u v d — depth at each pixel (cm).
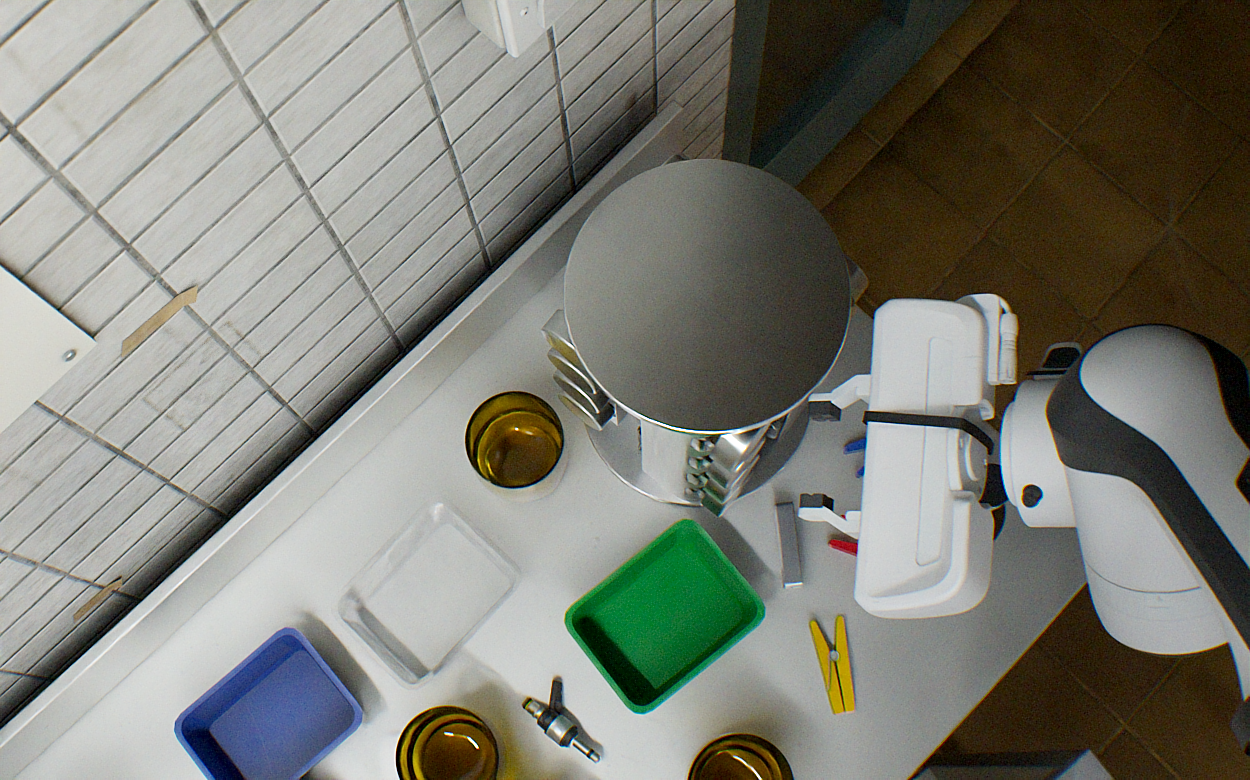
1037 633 100.5
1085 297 190.6
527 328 119.1
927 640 102.3
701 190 92.3
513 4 76.7
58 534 94.0
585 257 92.3
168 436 95.5
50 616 103.2
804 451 110.0
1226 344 183.1
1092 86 201.9
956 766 140.2
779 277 88.9
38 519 90.3
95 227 71.5
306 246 90.2
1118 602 65.4
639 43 106.6
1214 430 57.8
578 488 113.0
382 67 81.0
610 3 97.6
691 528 105.3
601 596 106.8
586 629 108.5
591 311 90.9
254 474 112.2
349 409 110.5
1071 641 173.8
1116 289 189.9
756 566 107.5
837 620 103.4
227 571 113.8
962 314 83.9
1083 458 62.9
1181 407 59.4
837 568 106.0
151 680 114.5
